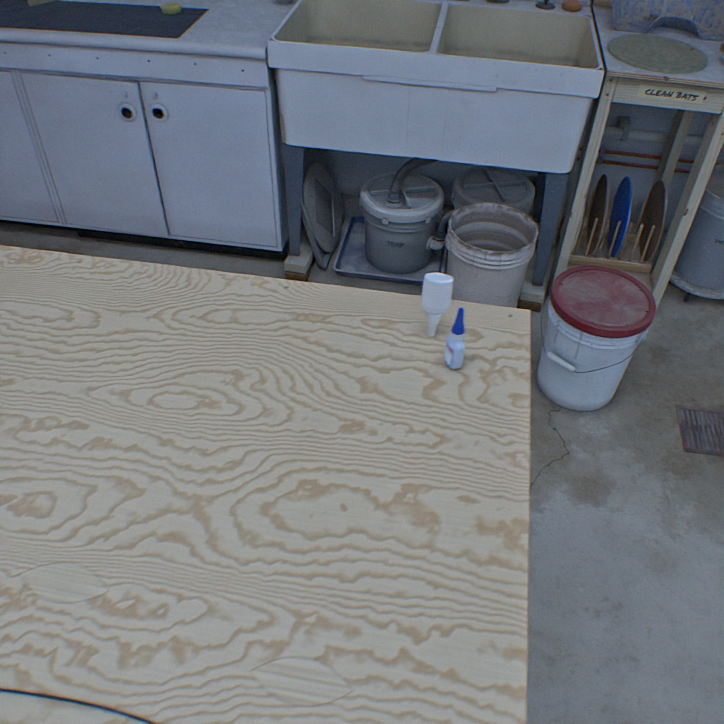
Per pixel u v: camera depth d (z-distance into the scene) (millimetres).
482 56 2508
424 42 2510
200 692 737
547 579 1829
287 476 943
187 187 2550
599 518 1967
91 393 1043
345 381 1072
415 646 779
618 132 2651
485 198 2631
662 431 2202
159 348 1116
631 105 2679
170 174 2523
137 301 1198
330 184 2866
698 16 2322
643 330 2013
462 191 2656
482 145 2242
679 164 2809
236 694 736
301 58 2130
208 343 1127
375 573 842
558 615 1757
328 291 1228
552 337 2153
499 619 803
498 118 2167
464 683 750
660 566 1860
